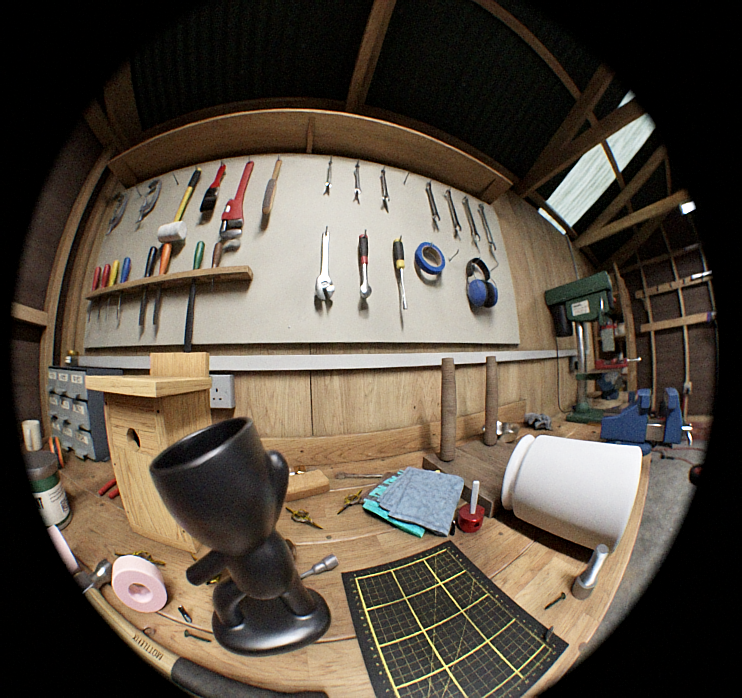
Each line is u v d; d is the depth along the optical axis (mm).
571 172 805
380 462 571
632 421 215
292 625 99
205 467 82
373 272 637
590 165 650
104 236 345
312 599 132
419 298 672
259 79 467
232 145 498
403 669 59
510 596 107
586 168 697
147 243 431
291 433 566
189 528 71
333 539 265
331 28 294
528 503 196
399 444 622
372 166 678
